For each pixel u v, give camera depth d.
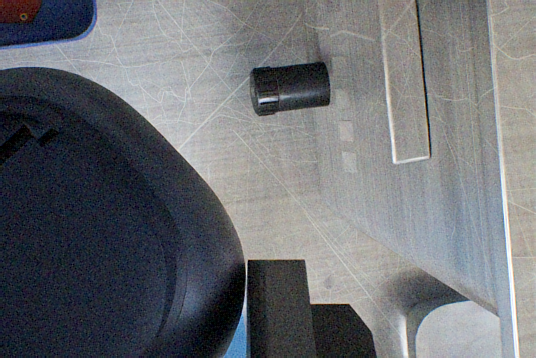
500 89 0.224
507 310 0.235
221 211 0.110
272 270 0.110
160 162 0.105
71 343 0.098
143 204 0.101
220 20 0.440
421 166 0.298
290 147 0.452
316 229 0.458
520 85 0.225
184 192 0.105
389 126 0.284
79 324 0.099
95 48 0.432
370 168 0.357
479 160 0.251
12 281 0.099
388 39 0.280
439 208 0.287
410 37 0.281
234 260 0.108
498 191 0.231
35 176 0.101
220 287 0.104
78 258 0.100
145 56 0.436
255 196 0.452
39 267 0.099
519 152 0.226
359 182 0.375
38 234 0.100
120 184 0.101
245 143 0.448
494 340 0.478
